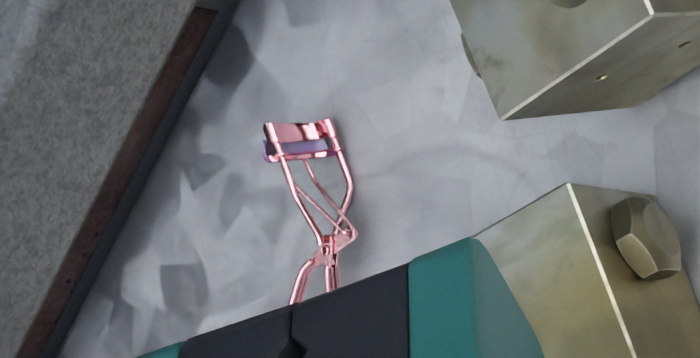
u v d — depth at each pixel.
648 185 0.506
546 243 0.468
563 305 0.463
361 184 0.582
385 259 0.572
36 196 0.588
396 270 0.118
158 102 0.670
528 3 0.457
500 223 0.480
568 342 0.461
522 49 0.460
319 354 0.115
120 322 0.659
